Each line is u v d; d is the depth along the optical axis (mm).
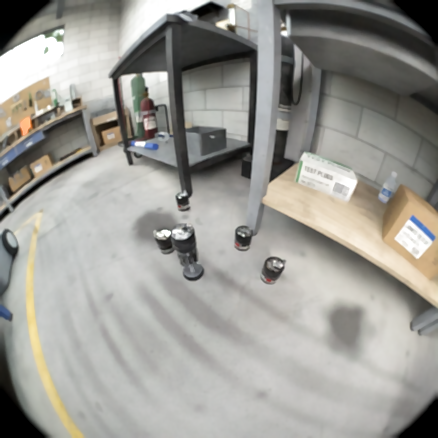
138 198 837
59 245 549
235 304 417
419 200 232
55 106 1065
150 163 1259
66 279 420
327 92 555
